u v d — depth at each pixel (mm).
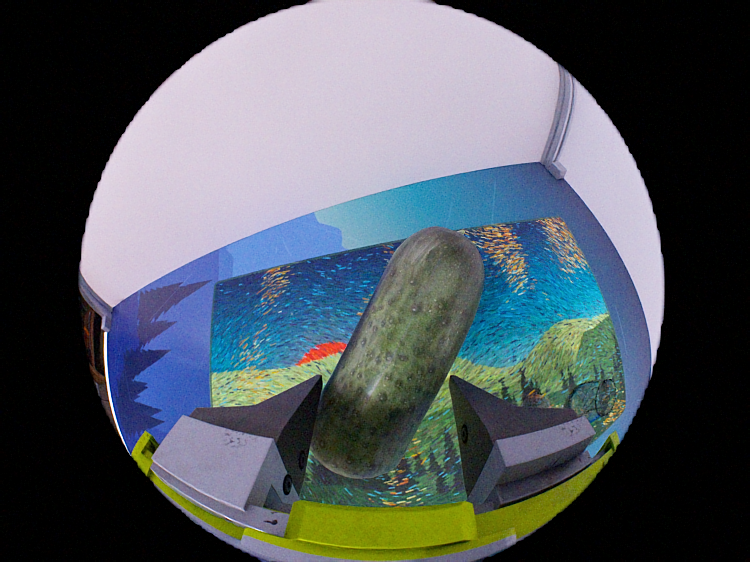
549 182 415
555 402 246
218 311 345
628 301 286
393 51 215
